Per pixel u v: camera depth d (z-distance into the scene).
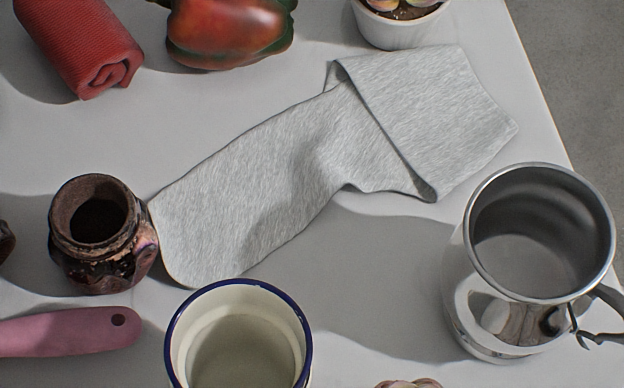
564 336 0.814
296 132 0.934
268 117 0.941
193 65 0.927
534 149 0.937
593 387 0.872
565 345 0.883
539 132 0.943
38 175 0.919
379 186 0.918
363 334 0.882
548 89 1.991
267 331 0.821
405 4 0.919
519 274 0.866
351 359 0.875
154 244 0.863
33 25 0.914
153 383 0.865
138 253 0.851
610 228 0.769
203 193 0.914
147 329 0.879
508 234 0.875
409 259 0.903
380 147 0.929
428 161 0.923
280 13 0.907
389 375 0.871
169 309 0.884
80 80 0.898
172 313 0.883
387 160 0.925
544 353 0.880
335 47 0.964
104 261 0.843
